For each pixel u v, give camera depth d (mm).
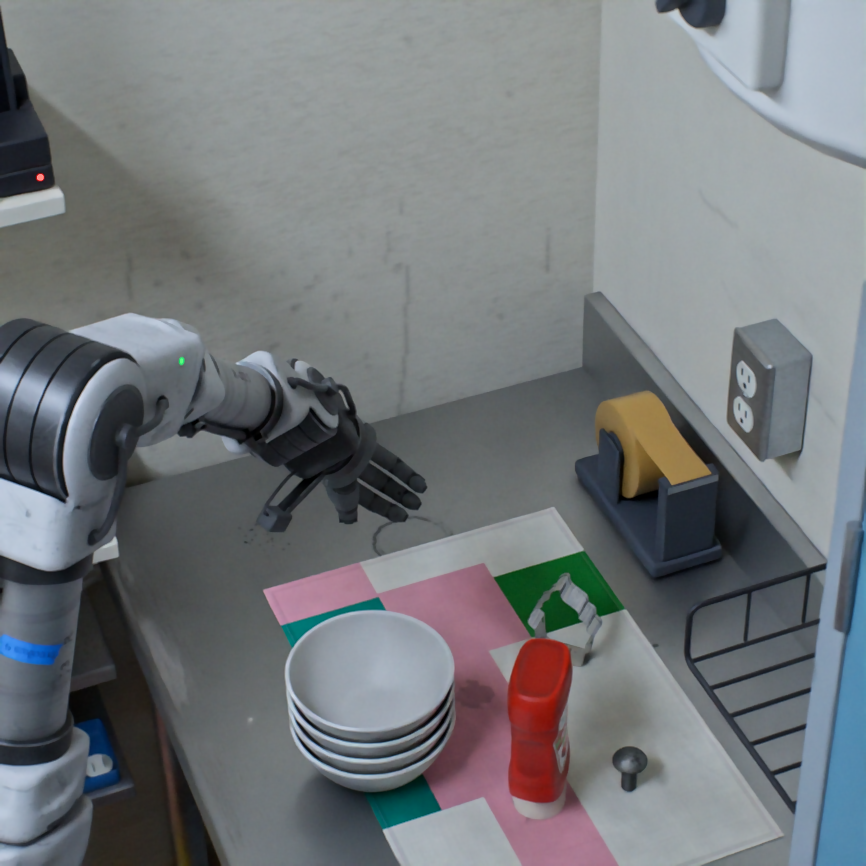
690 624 1500
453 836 1803
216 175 2047
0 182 1664
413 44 2048
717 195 1965
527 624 2014
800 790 994
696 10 1057
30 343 1309
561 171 2211
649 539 2082
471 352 2308
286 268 2144
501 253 2243
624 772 1809
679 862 1775
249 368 1592
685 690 1940
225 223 2083
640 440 2051
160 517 2157
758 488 2017
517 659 1744
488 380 2342
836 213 1757
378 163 2113
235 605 2047
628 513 2115
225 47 1969
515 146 2168
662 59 2005
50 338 1315
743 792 1836
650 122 2067
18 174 1666
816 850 998
